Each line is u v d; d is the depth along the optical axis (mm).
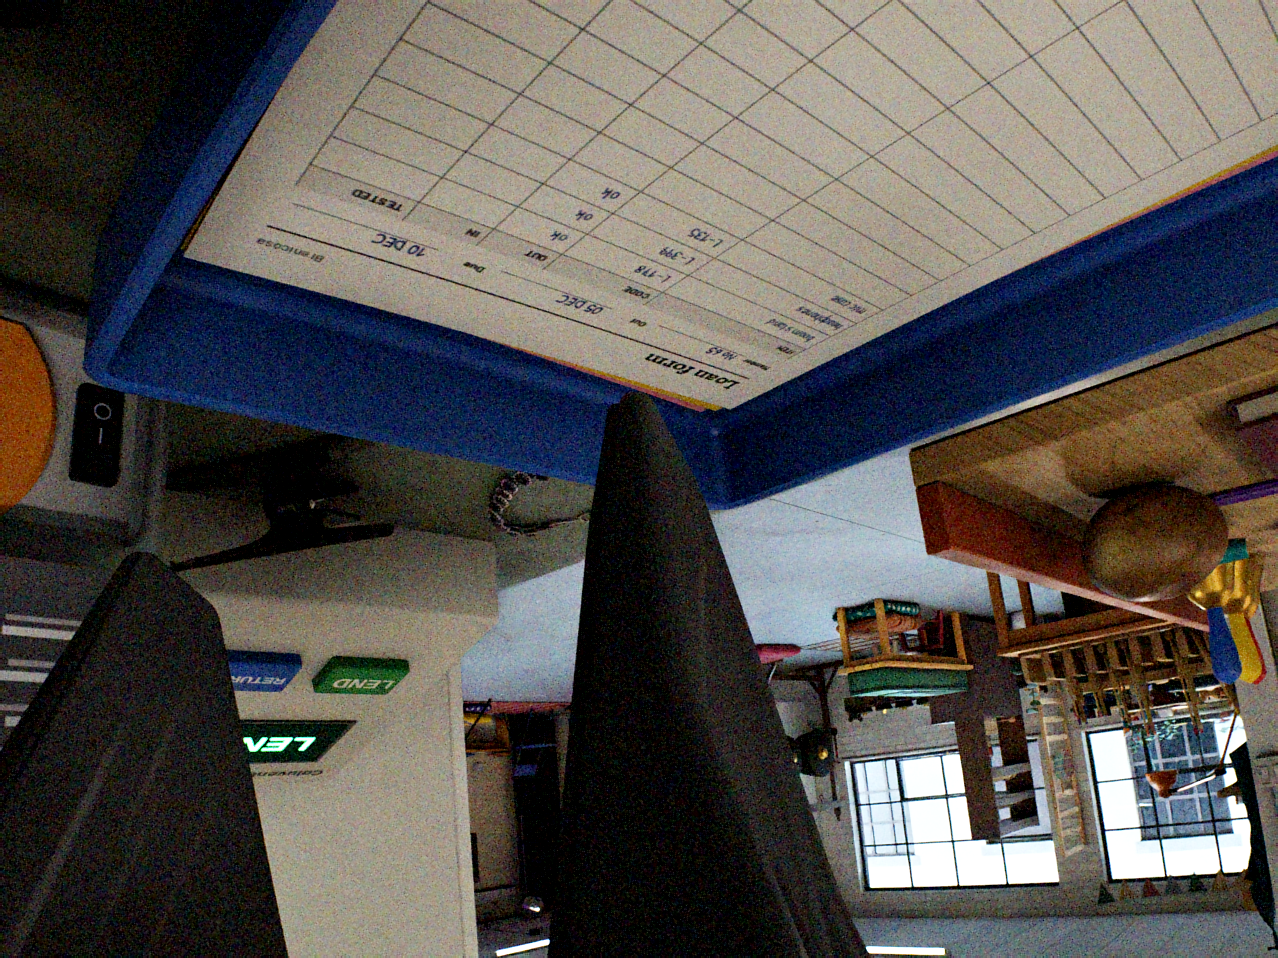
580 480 232
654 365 221
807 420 248
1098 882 7013
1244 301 166
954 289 195
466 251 167
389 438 195
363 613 338
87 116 131
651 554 56
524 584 4434
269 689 351
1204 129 143
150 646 89
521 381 225
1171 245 178
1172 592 528
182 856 88
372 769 534
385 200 150
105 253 147
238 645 327
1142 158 151
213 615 98
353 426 189
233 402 172
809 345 217
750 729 66
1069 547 651
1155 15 118
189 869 88
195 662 94
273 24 88
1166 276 178
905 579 5188
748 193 157
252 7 96
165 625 92
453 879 555
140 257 123
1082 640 2921
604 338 205
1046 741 6932
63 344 180
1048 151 148
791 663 8725
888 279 189
